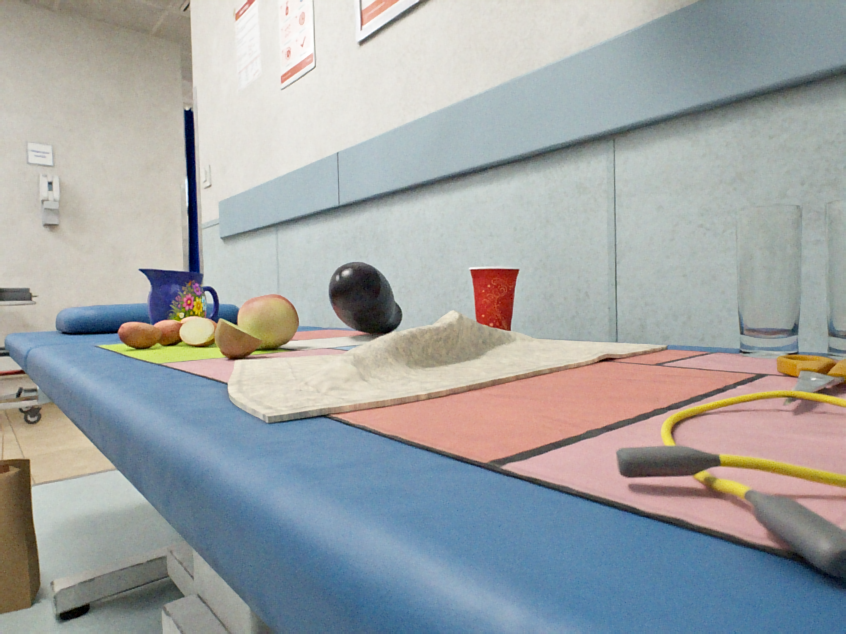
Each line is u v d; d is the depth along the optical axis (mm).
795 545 130
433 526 160
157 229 4116
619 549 143
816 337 670
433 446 242
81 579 1160
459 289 1147
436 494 185
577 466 209
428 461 223
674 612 114
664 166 805
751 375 418
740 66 703
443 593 132
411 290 1270
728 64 713
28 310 3599
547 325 978
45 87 3649
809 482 186
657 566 133
